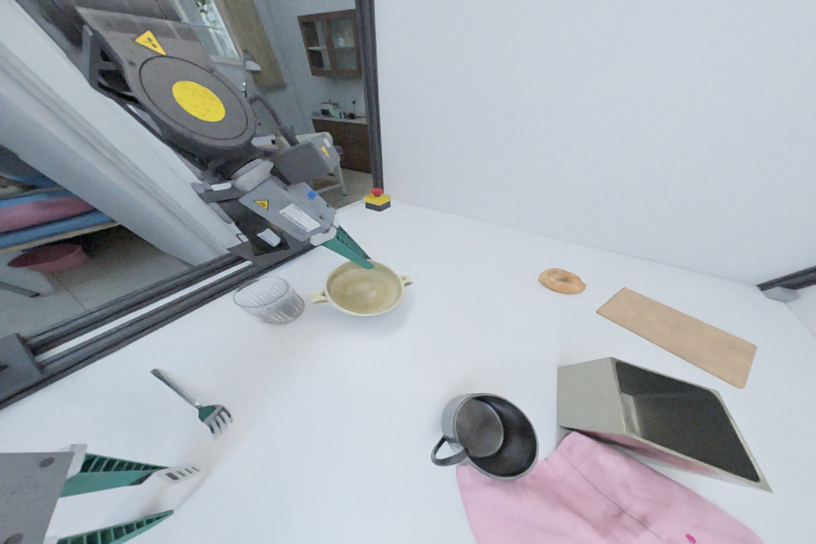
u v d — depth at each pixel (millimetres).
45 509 117
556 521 183
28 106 417
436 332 361
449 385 295
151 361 309
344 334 352
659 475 204
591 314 401
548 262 524
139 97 115
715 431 199
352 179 3269
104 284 1423
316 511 204
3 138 687
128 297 368
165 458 229
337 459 233
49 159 653
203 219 650
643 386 254
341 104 3190
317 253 525
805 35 262
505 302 418
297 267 481
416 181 693
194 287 424
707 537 195
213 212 670
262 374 299
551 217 578
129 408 264
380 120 594
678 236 478
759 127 326
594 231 554
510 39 374
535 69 387
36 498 116
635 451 216
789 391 303
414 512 205
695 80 320
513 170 533
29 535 107
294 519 199
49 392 274
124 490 210
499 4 351
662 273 504
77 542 130
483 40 389
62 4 117
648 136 385
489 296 429
